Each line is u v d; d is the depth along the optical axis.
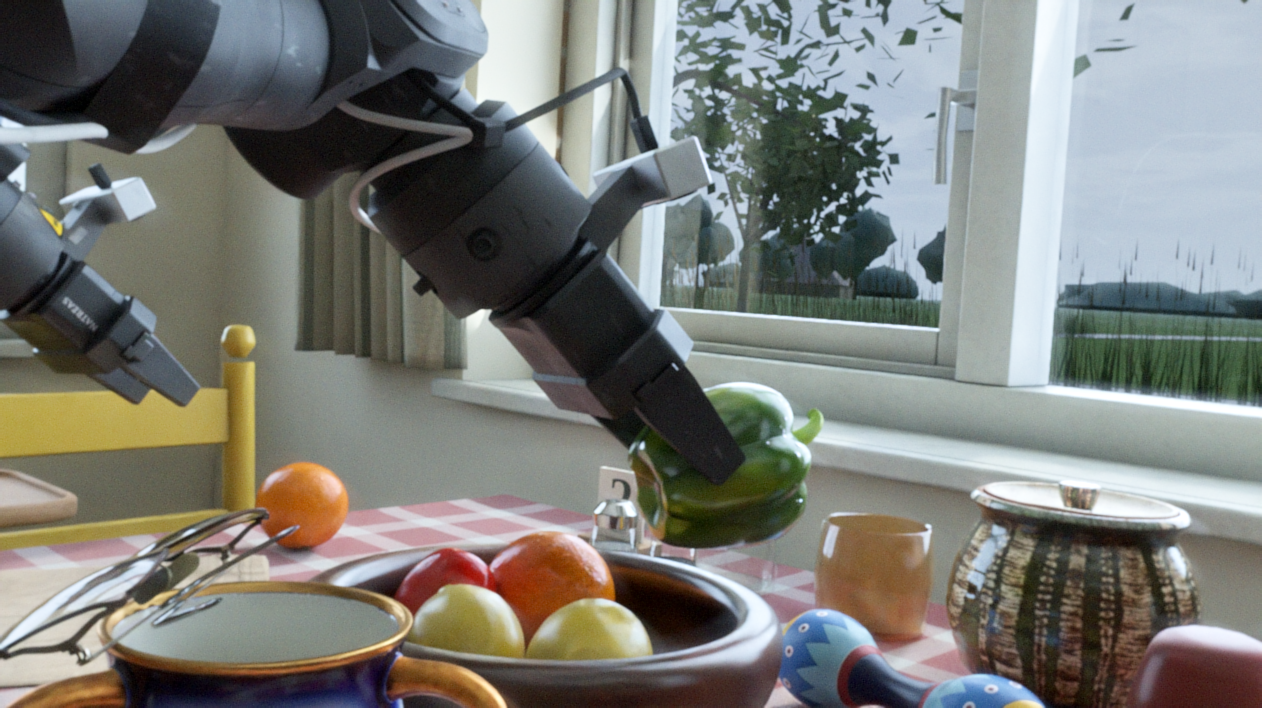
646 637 0.580
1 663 0.703
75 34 0.337
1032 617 0.701
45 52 0.338
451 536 1.118
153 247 1.949
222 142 2.018
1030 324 1.259
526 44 1.626
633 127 0.619
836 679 0.679
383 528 1.133
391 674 0.405
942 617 0.934
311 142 0.560
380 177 0.571
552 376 0.624
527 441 1.507
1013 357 1.238
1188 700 0.252
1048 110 1.248
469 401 1.539
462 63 0.559
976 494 0.759
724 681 0.539
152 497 1.983
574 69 1.666
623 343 0.582
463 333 1.497
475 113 0.566
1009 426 1.227
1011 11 1.232
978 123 1.257
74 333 0.853
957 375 1.273
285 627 0.465
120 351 0.860
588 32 1.647
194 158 1.986
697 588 0.681
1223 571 0.945
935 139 1.279
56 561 0.945
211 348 2.034
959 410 1.265
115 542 1.013
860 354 1.413
